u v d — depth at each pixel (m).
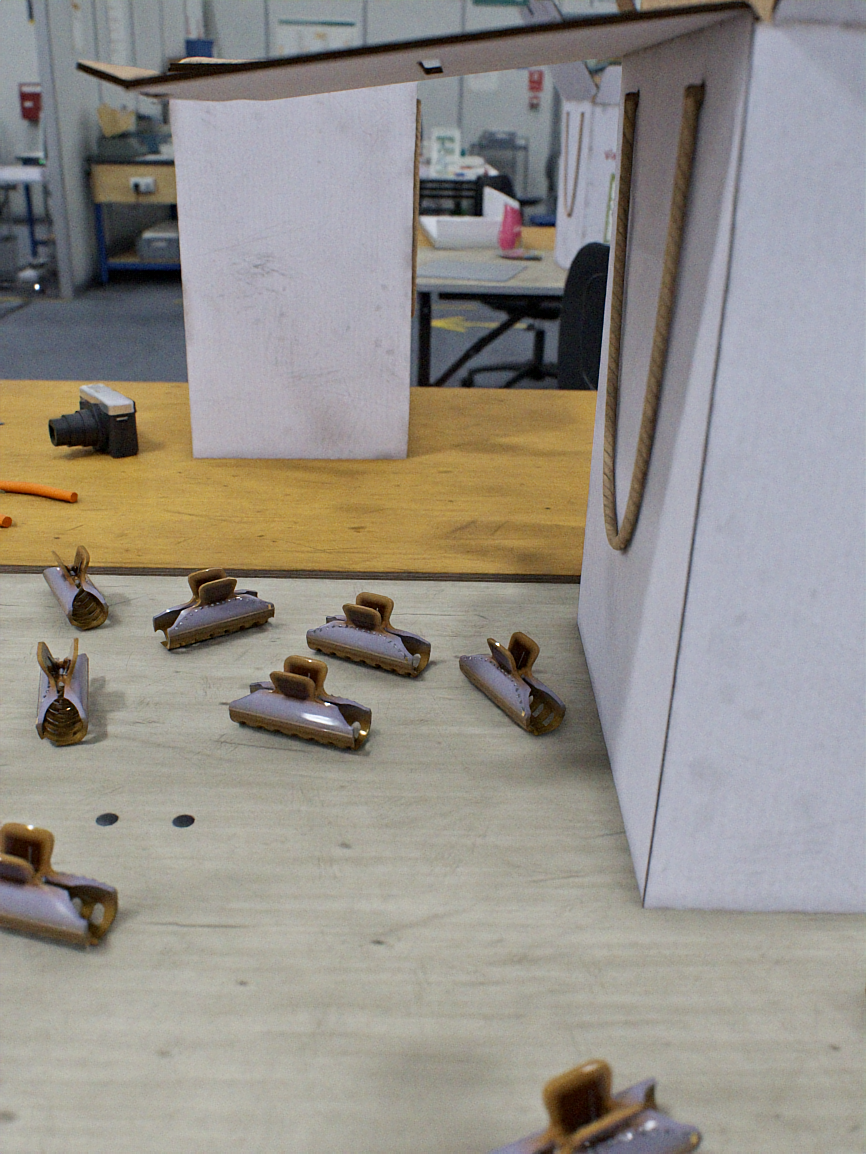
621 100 0.689
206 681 0.751
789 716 0.495
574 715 0.720
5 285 6.864
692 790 0.514
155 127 7.485
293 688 0.668
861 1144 0.418
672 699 0.496
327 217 1.123
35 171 6.544
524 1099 0.436
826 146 0.394
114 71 0.496
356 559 0.961
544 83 11.002
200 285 1.146
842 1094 0.440
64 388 1.513
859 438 0.440
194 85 0.424
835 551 0.460
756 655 0.483
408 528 1.035
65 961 0.501
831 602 0.470
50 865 0.513
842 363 0.427
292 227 1.125
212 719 0.705
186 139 1.085
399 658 0.749
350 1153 0.411
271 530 1.022
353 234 1.131
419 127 1.163
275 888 0.553
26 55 10.837
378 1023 0.472
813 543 0.459
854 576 0.465
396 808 0.620
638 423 0.595
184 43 9.552
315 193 1.112
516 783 0.646
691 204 0.480
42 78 6.250
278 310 1.160
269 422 1.212
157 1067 0.446
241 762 0.659
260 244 1.131
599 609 0.727
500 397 1.520
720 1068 0.452
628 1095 0.404
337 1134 0.419
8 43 10.787
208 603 0.797
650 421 0.541
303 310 1.161
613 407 0.667
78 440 1.206
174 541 0.990
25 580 0.902
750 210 0.405
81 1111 0.425
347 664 0.779
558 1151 0.414
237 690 0.740
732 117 0.410
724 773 0.509
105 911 0.521
